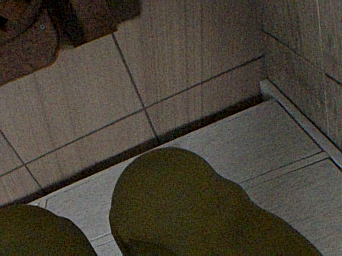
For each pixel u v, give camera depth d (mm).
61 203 820
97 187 801
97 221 713
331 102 539
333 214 491
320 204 512
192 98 843
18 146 893
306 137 623
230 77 815
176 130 895
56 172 950
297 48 588
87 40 663
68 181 971
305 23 523
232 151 684
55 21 558
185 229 51
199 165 54
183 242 51
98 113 852
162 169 52
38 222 59
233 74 811
